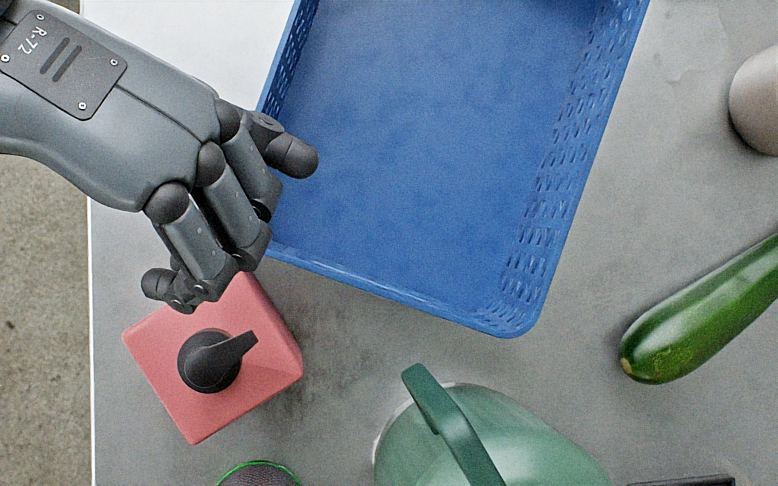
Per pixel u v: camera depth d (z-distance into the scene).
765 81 0.661
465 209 0.703
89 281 0.689
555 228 0.619
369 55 0.697
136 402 0.691
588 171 0.600
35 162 1.524
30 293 1.524
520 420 0.543
